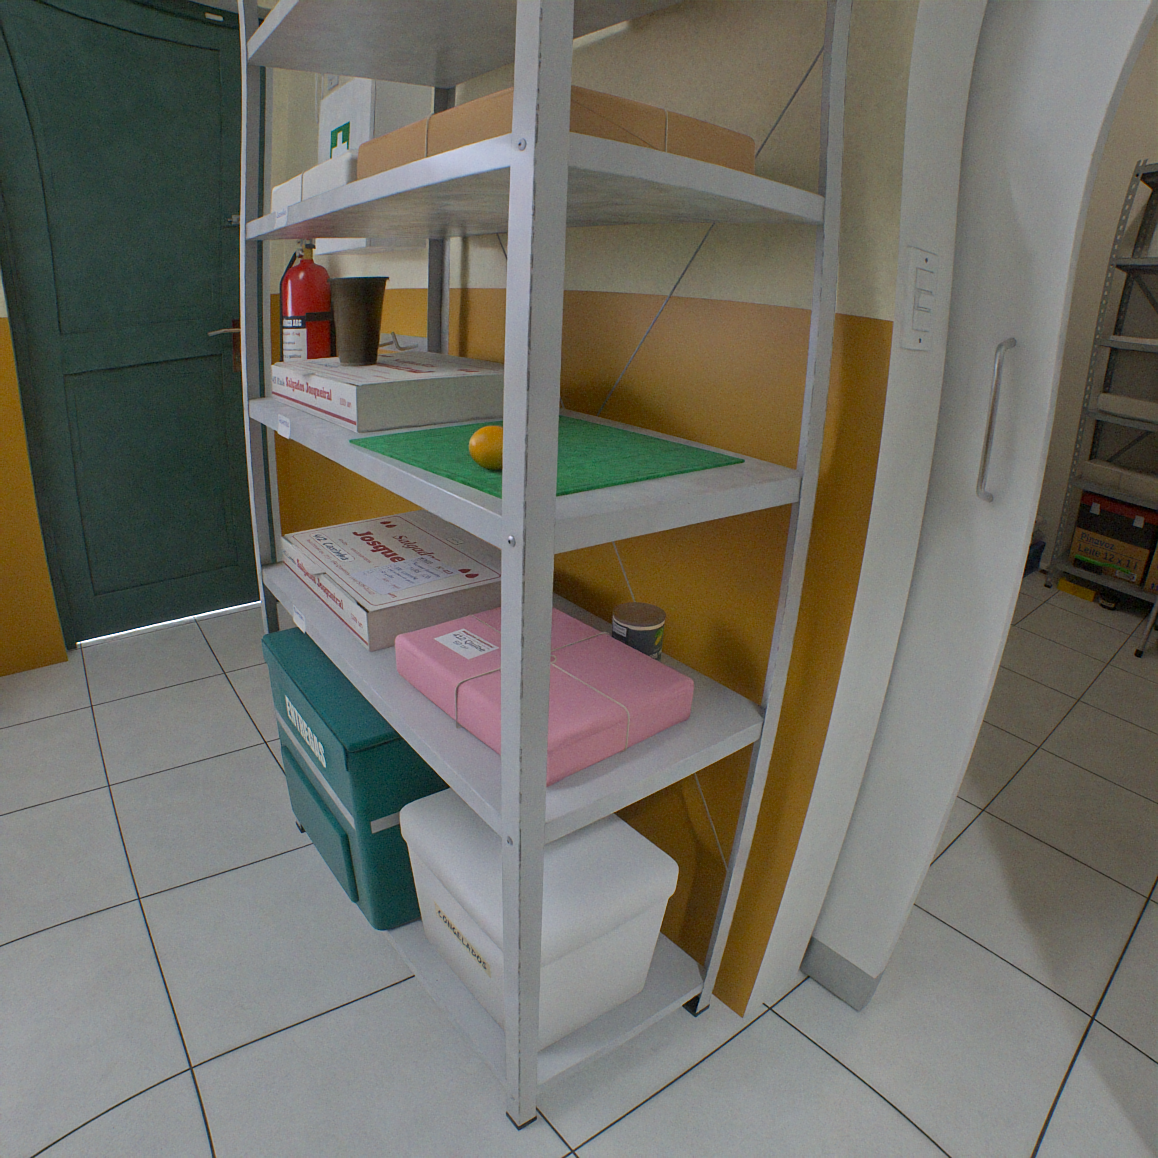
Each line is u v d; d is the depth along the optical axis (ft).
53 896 4.265
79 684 6.891
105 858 4.679
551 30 1.535
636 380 3.602
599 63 3.256
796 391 2.877
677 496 2.365
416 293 5.188
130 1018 3.520
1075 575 11.262
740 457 2.972
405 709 3.095
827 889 3.882
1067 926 4.302
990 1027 3.629
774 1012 3.873
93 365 6.895
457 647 3.194
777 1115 3.223
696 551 3.519
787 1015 3.844
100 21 5.878
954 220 2.548
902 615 3.196
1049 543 11.625
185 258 7.140
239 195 7.213
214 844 5.005
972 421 2.780
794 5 2.365
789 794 3.315
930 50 2.141
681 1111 3.271
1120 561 9.783
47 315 6.422
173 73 6.348
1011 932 4.297
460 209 2.781
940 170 2.390
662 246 3.261
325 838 4.205
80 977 3.721
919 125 2.227
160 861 4.748
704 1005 3.882
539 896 2.559
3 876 4.367
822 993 3.982
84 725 6.220
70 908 4.192
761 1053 3.599
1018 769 6.111
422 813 3.644
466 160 1.893
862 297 2.527
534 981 2.737
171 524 8.056
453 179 1.970
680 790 3.941
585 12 2.824
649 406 3.569
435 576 3.896
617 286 3.559
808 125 2.483
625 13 2.811
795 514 2.890
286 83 6.712
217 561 8.567
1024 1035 3.571
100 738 6.062
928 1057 3.481
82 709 6.467
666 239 3.231
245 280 3.911
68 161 6.085
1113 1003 3.755
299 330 6.209
